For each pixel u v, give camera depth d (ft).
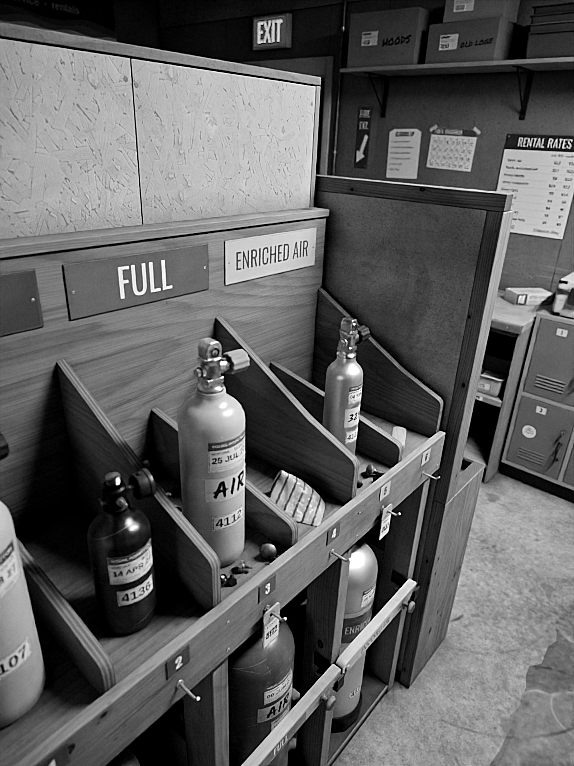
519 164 9.416
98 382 3.436
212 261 3.861
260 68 3.891
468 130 9.822
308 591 4.223
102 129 3.144
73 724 2.208
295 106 4.274
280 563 3.085
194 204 3.811
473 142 9.826
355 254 4.735
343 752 5.307
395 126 10.713
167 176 3.574
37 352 3.064
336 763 5.211
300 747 5.010
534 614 6.967
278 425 3.942
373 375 4.809
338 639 4.273
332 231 4.824
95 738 2.291
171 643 2.575
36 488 3.326
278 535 3.285
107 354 3.424
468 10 8.527
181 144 3.582
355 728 5.392
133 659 2.569
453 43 8.780
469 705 5.803
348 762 5.224
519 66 8.382
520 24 8.810
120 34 13.494
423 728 5.555
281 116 4.192
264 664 3.751
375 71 9.818
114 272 3.272
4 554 2.004
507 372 9.792
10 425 3.073
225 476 2.862
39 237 2.975
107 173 3.249
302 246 4.565
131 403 3.690
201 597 2.839
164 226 3.485
